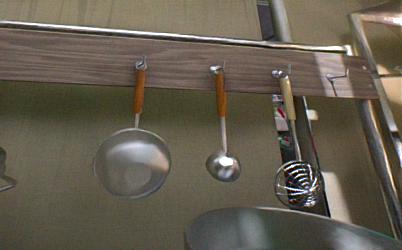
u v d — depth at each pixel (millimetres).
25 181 655
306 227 213
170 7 944
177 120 784
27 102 732
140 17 897
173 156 740
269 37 5293
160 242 651
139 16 898
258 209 224
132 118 760
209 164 570
